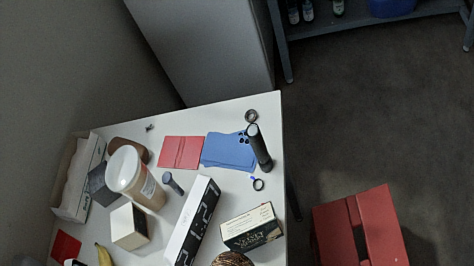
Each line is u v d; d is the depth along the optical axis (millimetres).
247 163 679
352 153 1388
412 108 1385
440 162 1206
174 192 710
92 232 729
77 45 992
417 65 1489
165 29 1318
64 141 892
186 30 1322
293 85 1697
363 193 845
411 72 1482
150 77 1500
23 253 654
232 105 783
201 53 1425
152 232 675
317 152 1452
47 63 841
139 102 1378
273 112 731
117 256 671
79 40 1004
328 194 1333
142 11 1243
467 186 1102
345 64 1651
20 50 728
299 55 1791
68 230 759
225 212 644
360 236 1194
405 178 1239
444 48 1476
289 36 1659
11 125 681
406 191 1210
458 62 1402
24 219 682
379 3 1411
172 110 1703
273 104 742
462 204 1077
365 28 1731
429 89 1397
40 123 795
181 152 758
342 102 1540
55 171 835
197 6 1225
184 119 814
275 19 1380
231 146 714
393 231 761
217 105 800
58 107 879
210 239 624
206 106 810
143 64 1445
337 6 1537
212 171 705
